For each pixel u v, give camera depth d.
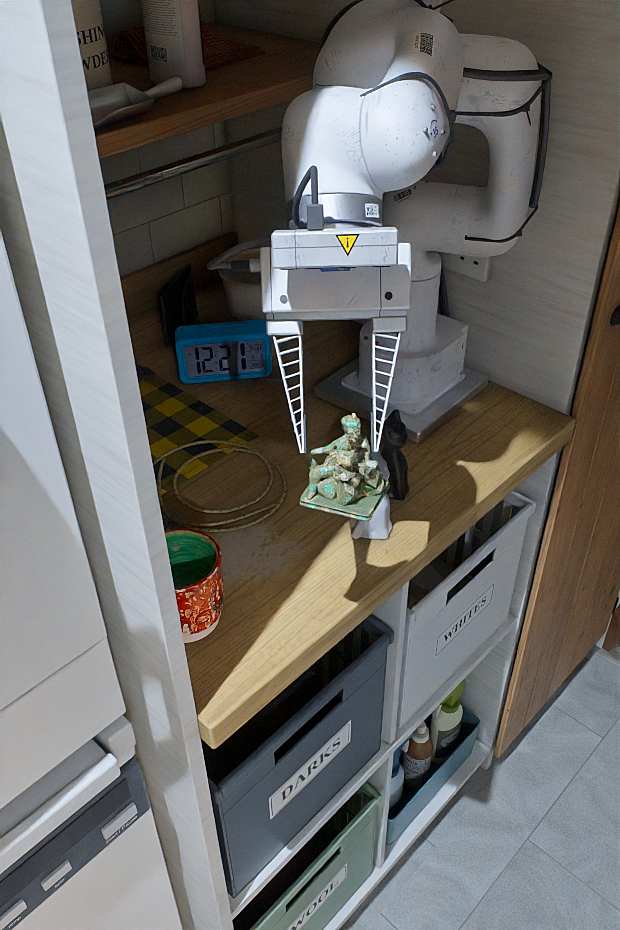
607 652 1.930
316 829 1.128
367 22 0.659
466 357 1.206
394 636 1.069
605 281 0.997
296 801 1.060
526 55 0.776
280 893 1.357
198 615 0.796
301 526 0.957
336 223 0.624
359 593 0.876
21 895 0.774
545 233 1.020
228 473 1.034
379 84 0.608
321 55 0.680
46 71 0.401
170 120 0.872
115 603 0.713
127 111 0.841
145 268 1.333
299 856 1.396
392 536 0.943
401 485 0.975
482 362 1.189
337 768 1.116
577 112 0.921
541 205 1.006
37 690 0.667
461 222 0.958
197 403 1.154
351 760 1.142
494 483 1.014
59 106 0.409
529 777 1.690
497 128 0.810
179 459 1.056
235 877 1.021
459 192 0.963
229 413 1.136
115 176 1.224
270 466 1.038
